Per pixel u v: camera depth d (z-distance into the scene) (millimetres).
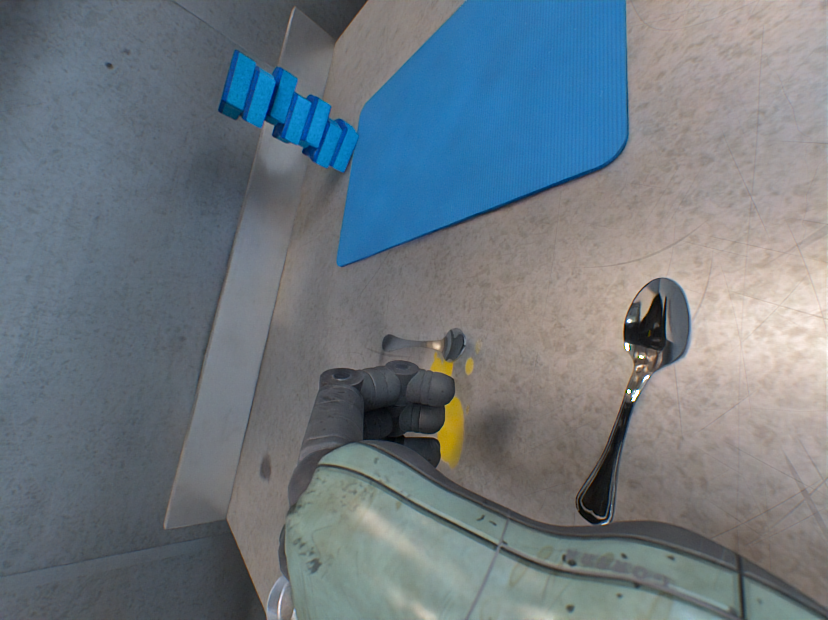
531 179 263
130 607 579
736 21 185
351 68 646
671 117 200
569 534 71
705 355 166
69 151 510
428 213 355
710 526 152
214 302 645
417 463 90
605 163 221
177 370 611
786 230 153
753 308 156
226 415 644
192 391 627
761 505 142
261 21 680
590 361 206
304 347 538
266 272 682
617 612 55
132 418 571
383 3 591
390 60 518
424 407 175
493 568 66
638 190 205
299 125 493
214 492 636
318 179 656
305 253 624
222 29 633
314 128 499
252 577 506
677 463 165
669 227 189
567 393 212
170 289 599
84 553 538
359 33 654
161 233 587
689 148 189
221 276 651
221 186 645
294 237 694
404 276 372
